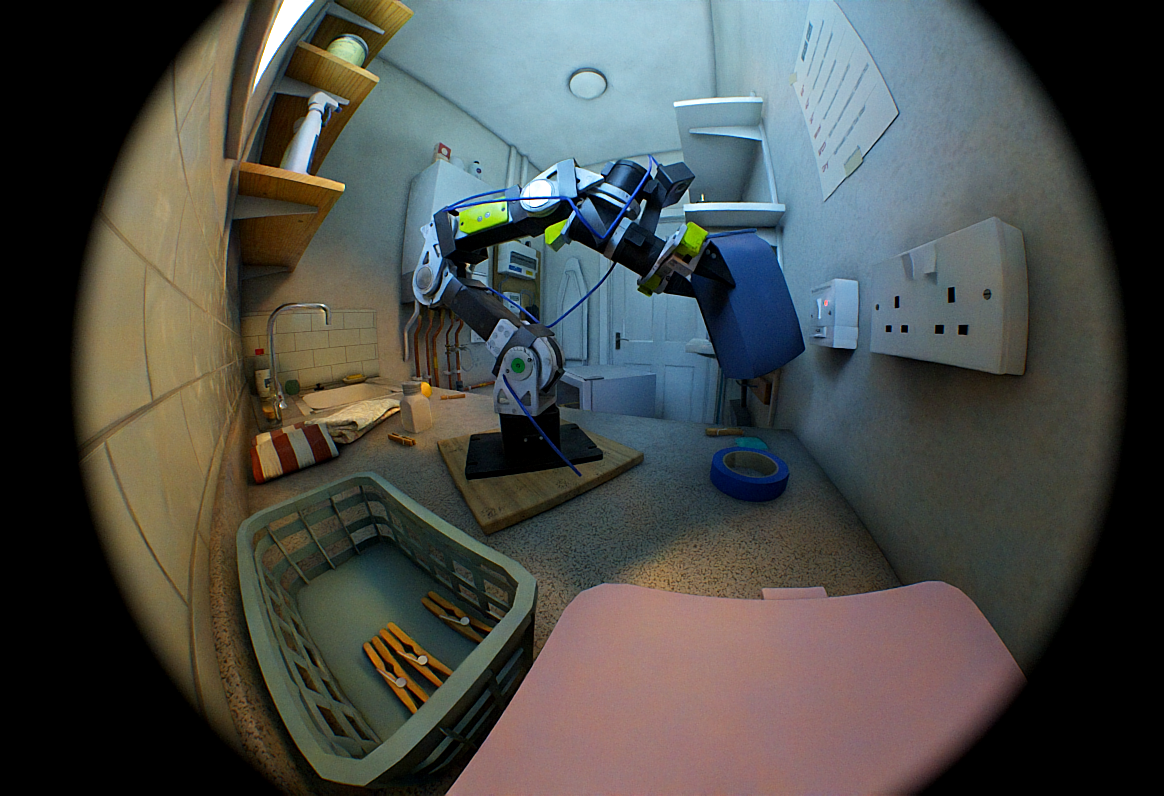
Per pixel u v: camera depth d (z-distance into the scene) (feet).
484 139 4.484
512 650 0.239
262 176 0.484
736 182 2.508
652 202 0.982
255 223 0.768
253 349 1.544
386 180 2.843
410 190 3.262
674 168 0.939
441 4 1.172
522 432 1.031
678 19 1.808
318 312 2.344
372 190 2.684
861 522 0.571
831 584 0.393
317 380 2.403
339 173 2.105
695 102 1.405
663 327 6.799
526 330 1.002
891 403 0.540
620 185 0.860
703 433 1.500
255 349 1.494
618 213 0.959
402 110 2.562
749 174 2.352
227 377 0.623
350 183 2.319
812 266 1.156
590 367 5.420
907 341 0.397
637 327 7.073
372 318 3.156
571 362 7.637
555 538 0.687
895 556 0.361
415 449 1.179
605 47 2.513
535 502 0.791
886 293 0.471
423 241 3.196
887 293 0.466
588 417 1.829
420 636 0.303
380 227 3.000
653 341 6.955
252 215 0.592
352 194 2.409
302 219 1.031
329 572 0.358
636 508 0.837
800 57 0.554
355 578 0.378
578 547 0.654
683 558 0.596
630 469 1.112
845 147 0.575
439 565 0.430
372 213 2.807
